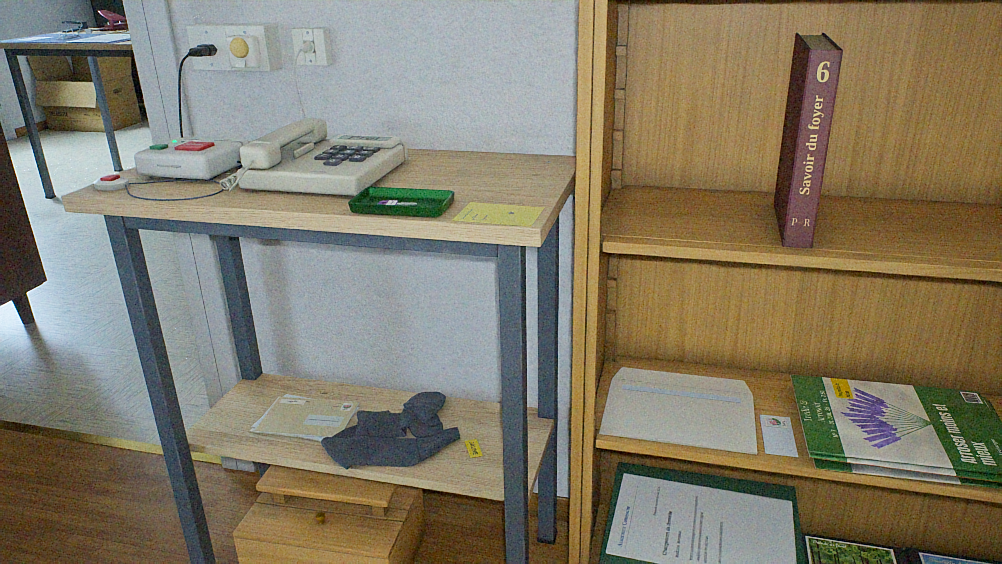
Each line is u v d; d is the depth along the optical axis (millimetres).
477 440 1338
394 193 1055
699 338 1316
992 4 1011
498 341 1443
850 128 1118
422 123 1304
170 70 1374
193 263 1540
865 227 1031
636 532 1277
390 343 1510
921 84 1071
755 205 1125
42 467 1779
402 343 1502
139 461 1791
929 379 1241
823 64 878
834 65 875
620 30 1133
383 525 1388
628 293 1316
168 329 2406
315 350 1566
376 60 1279
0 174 2276
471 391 1507
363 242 1053
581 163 965
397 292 1457
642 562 1216
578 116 942
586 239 1005
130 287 1192
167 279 2769
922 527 1354
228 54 1273
